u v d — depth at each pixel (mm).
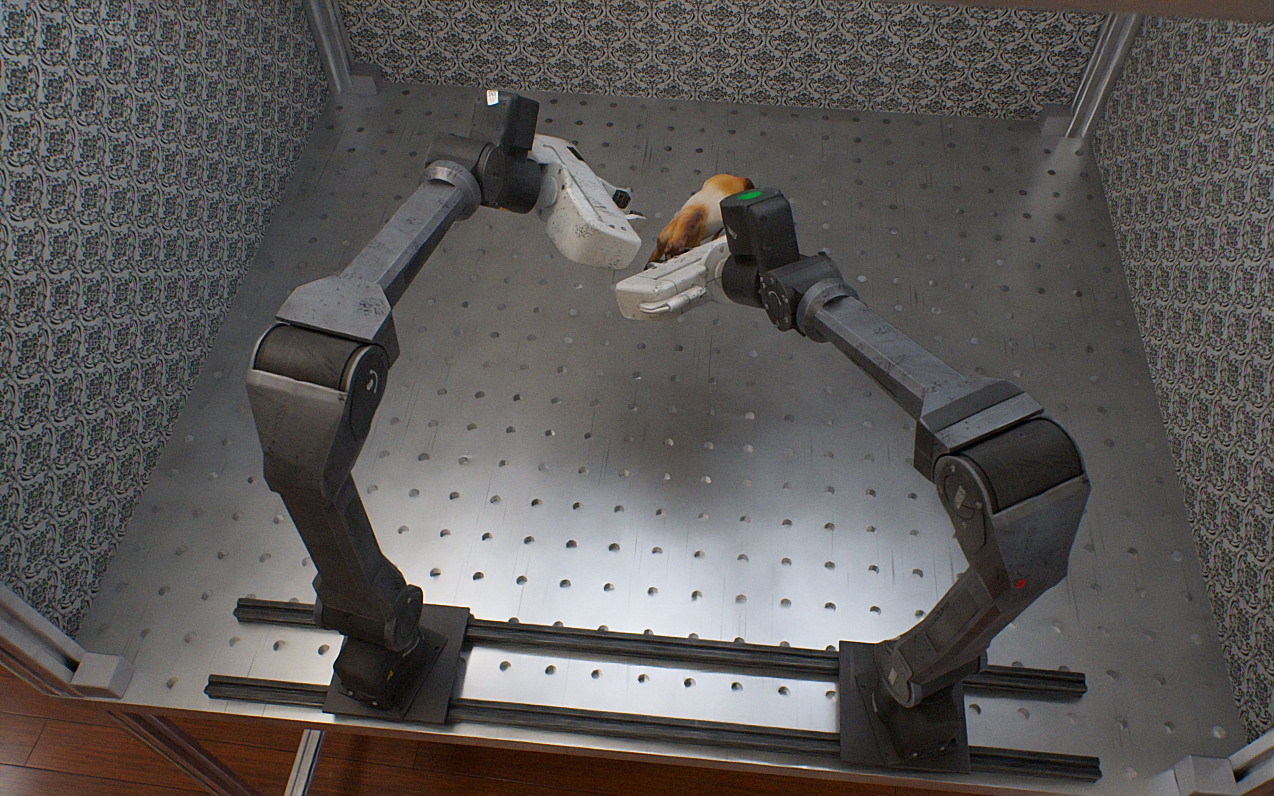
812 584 1100
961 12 1445
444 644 1026
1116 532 1140
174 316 1205
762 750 988
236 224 1340
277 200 1457
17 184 921
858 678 1005
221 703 1018
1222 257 1118
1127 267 1378
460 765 1861
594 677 1048
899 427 1227
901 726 928
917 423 680
